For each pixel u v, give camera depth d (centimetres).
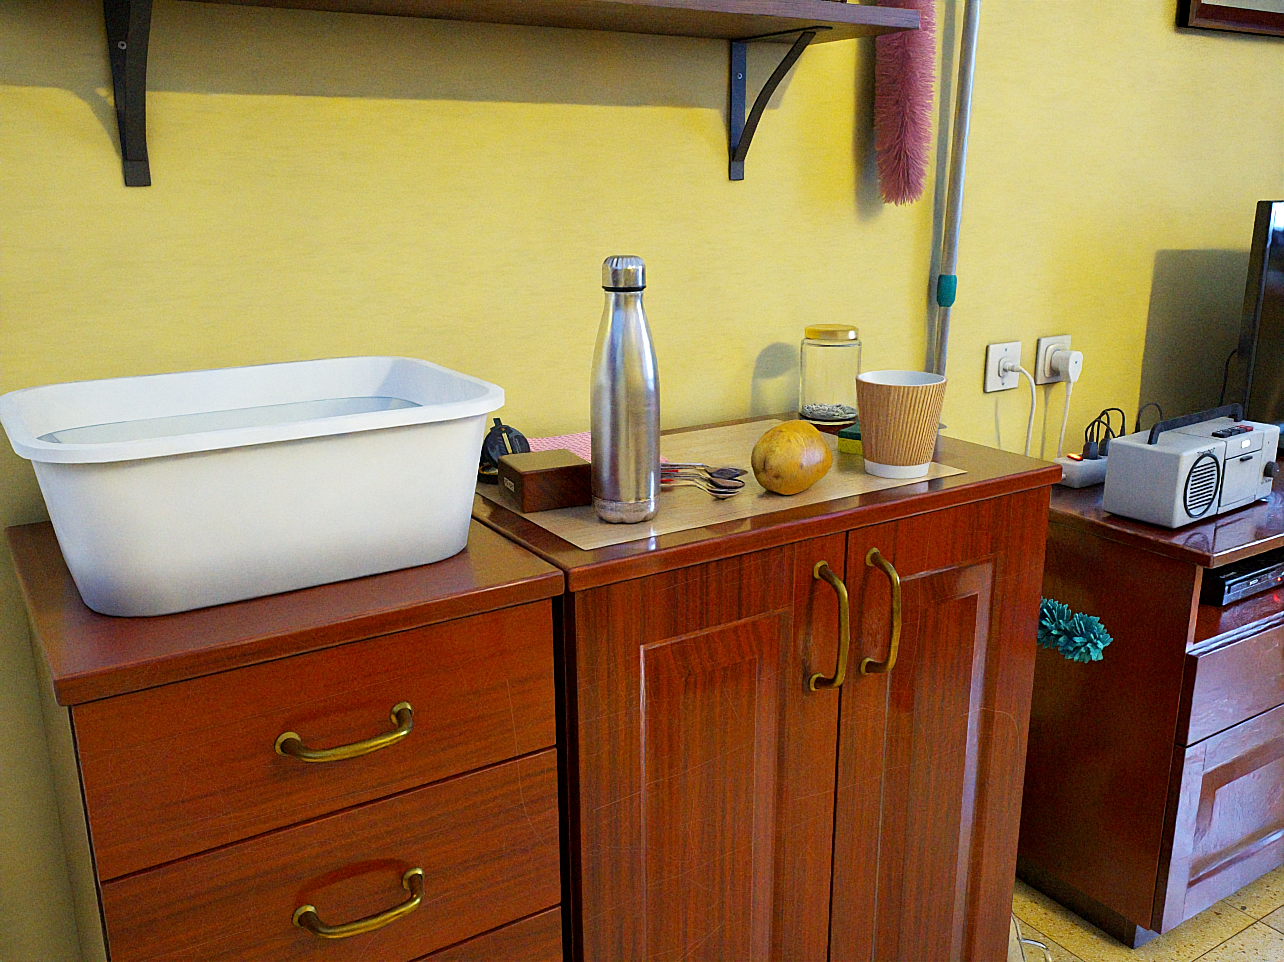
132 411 110.7
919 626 129.8
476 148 133.9
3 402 98.8
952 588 132.0
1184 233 212.5
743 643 116.1
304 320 127.5
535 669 102.3
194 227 119.1
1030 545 137.4
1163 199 206.8
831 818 128.7
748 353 162.8
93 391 108.7
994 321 189.5
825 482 128.3
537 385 145.3
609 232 146.1
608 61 140.7
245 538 91.7
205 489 88.4
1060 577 183.4
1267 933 187.9
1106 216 199.1
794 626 118.8
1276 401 202.2
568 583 101.5
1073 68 186.2
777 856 126.0
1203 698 168.5
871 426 128.9
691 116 148.9
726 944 124.1
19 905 124.8
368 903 98.2
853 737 127.7
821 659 122.1
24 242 111.0
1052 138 187.2
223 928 91.4
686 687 112.7
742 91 151.8
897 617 120.4
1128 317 208.9
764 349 164.2
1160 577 168.1
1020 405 197.9
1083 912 191.5
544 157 138.9
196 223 119.1
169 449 84.5
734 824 120.6
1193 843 178.3
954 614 132.7
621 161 144.7
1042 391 200.3
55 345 114.5
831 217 165.5
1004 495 132.8
